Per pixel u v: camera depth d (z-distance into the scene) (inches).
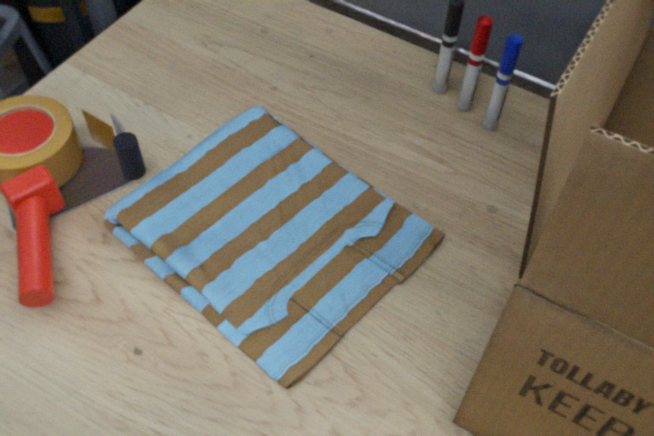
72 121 30.56
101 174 31.24
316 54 36.43
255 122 32.76
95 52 36.15
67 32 62.97
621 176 12.57
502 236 29.88
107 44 36.53
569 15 31.20
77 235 29.42
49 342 26.52
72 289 27.89
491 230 30.05
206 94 34.52
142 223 29.02
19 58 65.33
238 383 25.72
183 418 24.90
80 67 35.46
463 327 27.28
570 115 14.82
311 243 29.27
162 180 30.49
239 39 37.00
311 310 27.35
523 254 16.71
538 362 19.19
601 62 16.03
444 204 30.82
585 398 19.26
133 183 31.13
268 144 32.20
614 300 15.48
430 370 26.19
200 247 28.69
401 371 26.14
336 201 30.35
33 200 28.26
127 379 25.72
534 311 17.61
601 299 15.71
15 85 80.45
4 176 29.21
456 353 26.62
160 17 37.92
